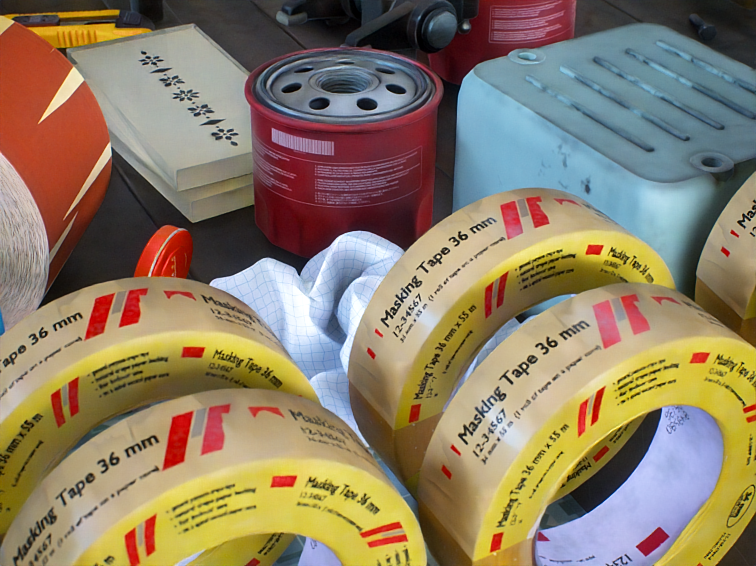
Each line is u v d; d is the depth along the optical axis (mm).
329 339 618
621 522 499
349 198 675
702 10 1163
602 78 654
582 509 549
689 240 578
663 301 448
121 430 391
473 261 475
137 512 367
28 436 425
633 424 551
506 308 482
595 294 445
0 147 573
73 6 1012
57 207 603
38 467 433
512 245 475
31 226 590
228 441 383
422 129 677
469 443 430
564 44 688
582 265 491
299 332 614
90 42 935
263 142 682
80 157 631
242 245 724
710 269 563
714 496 478
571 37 881
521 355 432
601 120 612
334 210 678
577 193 603
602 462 553
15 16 954
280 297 619
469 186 680
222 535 385
